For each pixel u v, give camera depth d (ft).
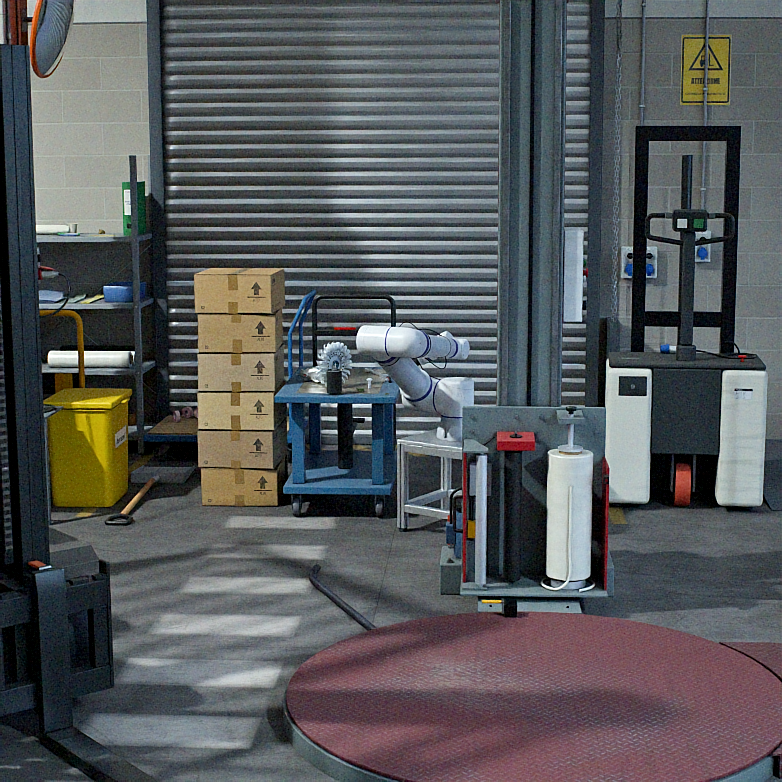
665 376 24.141
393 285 29.696
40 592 14.653
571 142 29.103
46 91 29.756
